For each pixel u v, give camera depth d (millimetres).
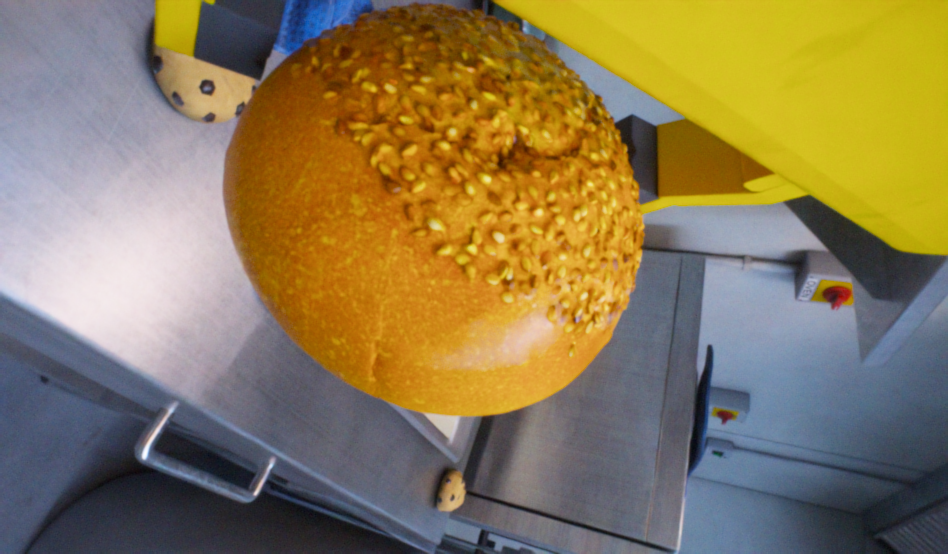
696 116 63
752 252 996
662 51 51
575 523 716
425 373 63
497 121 66
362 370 63
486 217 60
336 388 422
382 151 59
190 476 398
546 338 67
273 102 64
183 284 278
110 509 992
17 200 202
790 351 1231
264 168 62
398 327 60
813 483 1882
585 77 797
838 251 675
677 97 59
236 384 321
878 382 1223
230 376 316
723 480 2158
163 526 938
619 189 78
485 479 768
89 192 227
